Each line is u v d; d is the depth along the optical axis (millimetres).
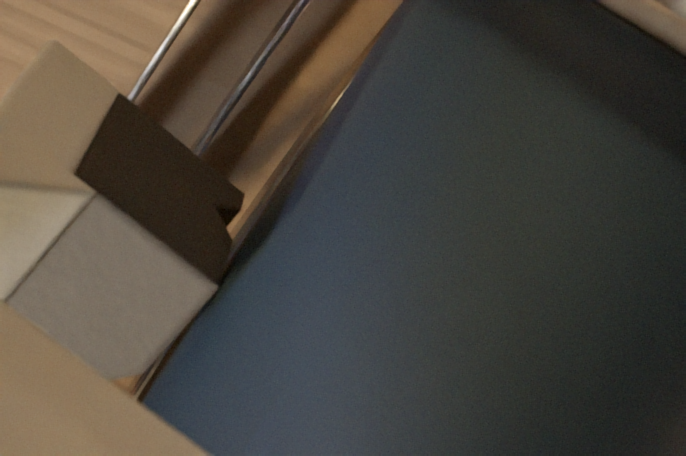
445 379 79
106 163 88
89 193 83
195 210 92
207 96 208
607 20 81
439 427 80
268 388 83
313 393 81
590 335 79
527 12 81
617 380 80
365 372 80
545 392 79
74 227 85
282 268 85
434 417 80
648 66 79
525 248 79
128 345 88
